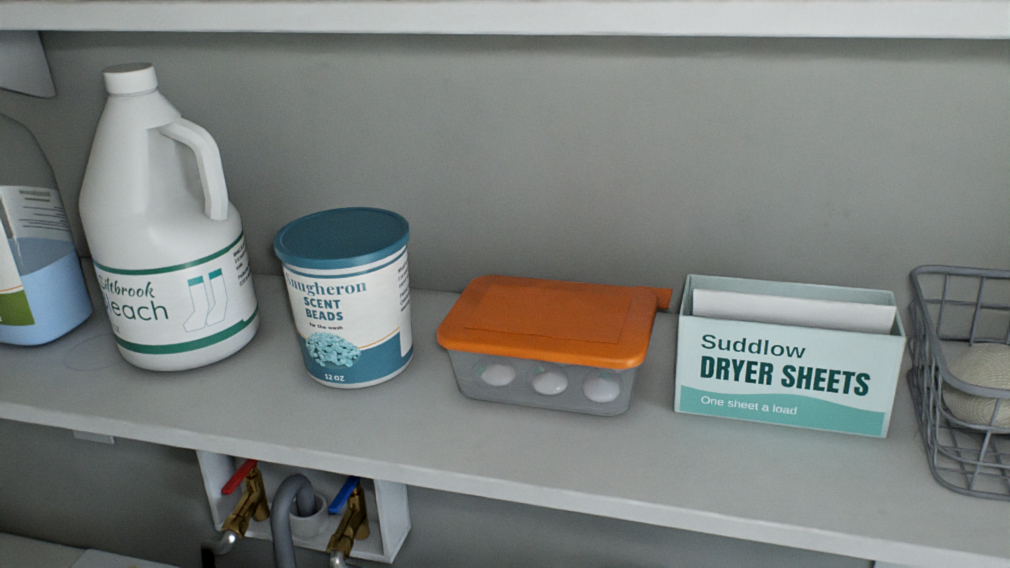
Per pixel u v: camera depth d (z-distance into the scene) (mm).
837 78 735
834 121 752
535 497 648
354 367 761
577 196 853
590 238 870
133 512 1290
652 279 871
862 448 668
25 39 927
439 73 836
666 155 809
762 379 683
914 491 621
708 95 773
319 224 779
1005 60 693
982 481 627
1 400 784
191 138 758
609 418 718
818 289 717
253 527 1128
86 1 567
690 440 686
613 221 854
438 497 1095
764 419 699
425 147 877
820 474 642
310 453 696
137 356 804
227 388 786
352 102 877
